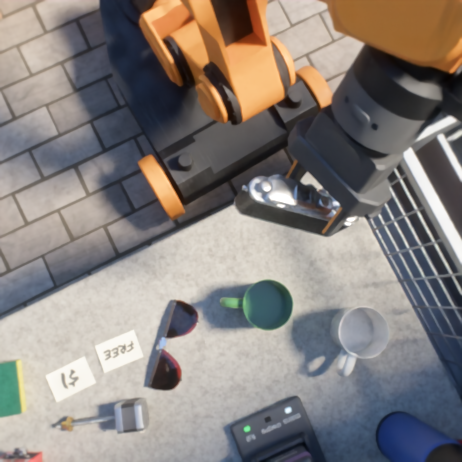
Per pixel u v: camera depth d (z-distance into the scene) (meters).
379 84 0.454
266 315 0.901
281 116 1.557
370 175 0.519
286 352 0.902
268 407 0.890
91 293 0.900
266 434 0.868
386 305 0.917
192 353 0.895
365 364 0.905
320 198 0.603
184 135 1.583
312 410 0.893
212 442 0.881
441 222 0.734
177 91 1.597
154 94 1.593
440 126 1.041
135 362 0.890
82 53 1.776
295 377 0.898
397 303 0.919
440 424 0.899
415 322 0.916
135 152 1.744
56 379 0.879
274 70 1.141
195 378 0.891
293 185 0.598
